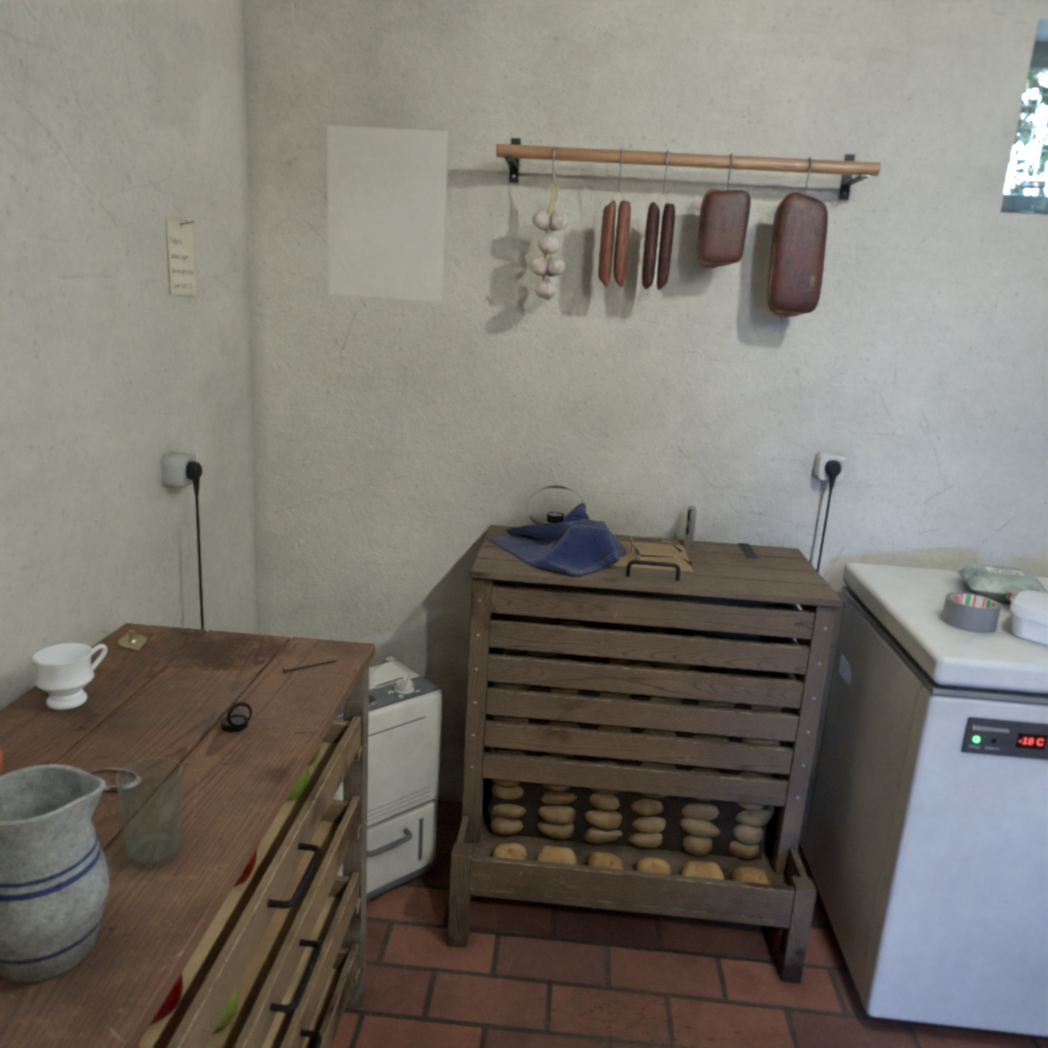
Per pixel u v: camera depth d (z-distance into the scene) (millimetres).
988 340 2020
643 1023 1741
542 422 2150
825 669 1842
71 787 821
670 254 1892
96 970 802
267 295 2120
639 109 1947
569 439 2156
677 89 1930
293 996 1415
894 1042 1734
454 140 1993
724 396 2100
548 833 2032
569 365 2108
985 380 2044
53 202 1332
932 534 2150
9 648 1307
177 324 1762
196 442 1890
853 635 1985
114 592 1596
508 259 2054
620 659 2004
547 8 1908
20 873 746
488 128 1981
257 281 2112
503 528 2177
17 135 1240
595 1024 1731
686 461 2149
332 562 2292
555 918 2018
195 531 1919
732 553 2082
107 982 789
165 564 1788
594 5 1899
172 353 1750
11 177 1234
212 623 2049
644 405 2120
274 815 1070
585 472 2175
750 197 1844
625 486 2177
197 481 1770
